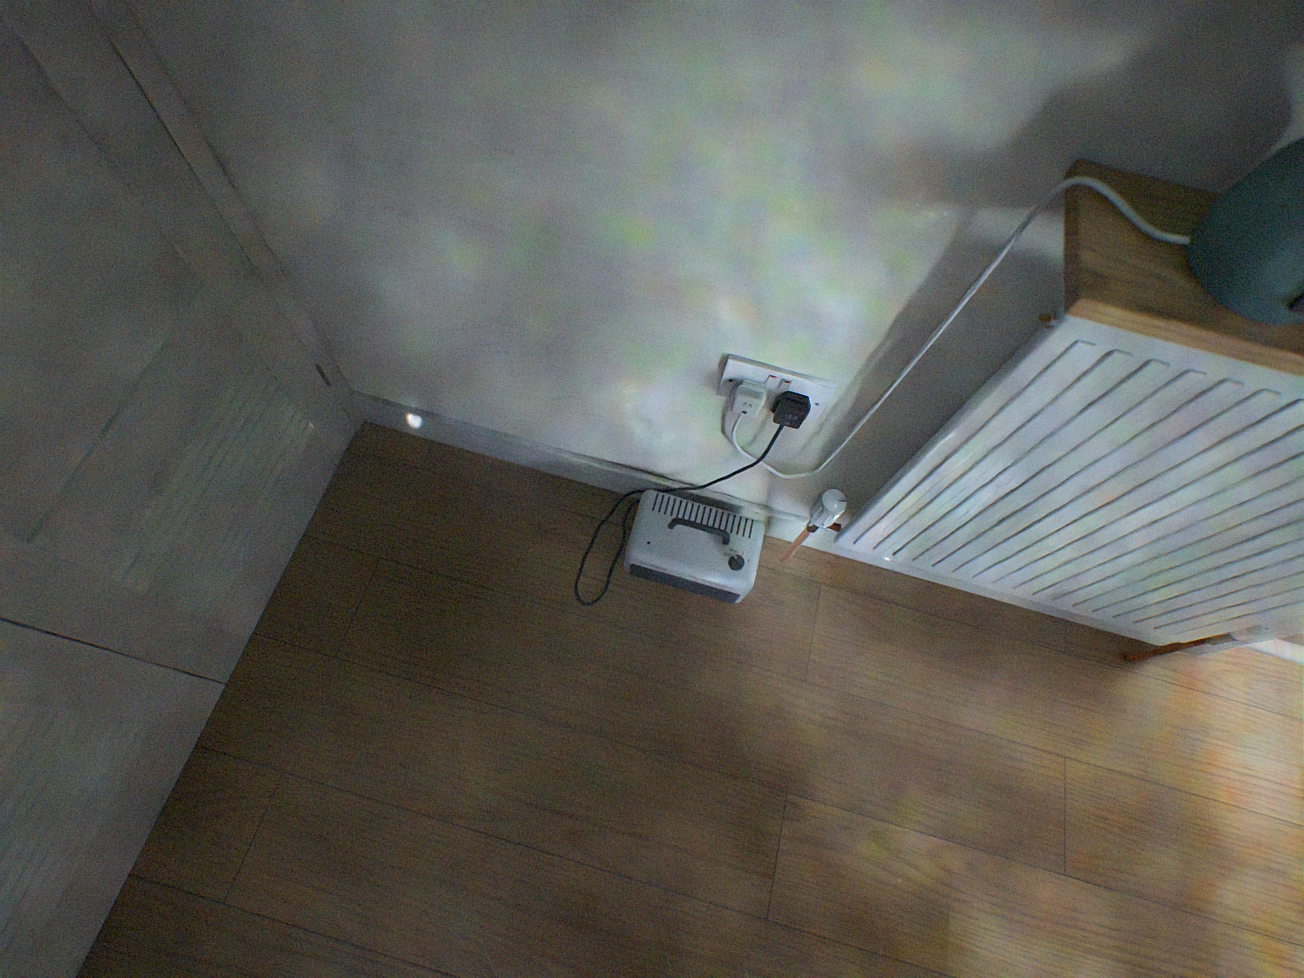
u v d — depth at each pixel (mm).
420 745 1102
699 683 1176
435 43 587
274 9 599
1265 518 739
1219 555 828
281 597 1181
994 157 544
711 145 603
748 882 1059
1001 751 1169
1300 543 762
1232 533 780
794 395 875
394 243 842
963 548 992
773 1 486
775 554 1283
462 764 1096
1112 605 1029
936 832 1109
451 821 1062
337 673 1137
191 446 879
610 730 1134
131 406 765
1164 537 828
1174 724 1211
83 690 810
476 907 1018
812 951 1029
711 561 1136
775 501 1193
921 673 1213
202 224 794
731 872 1063
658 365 923
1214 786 1173
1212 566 861
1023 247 610
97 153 652
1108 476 754
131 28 644
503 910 1020
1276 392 584
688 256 729
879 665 1213
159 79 688
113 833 934
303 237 882
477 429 1235
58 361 671
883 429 915
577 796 1090
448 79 615
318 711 1111
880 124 545
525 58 577
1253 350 465
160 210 732
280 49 635
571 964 999
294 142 736
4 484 651
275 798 1056
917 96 518
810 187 614
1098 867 1107
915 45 487
